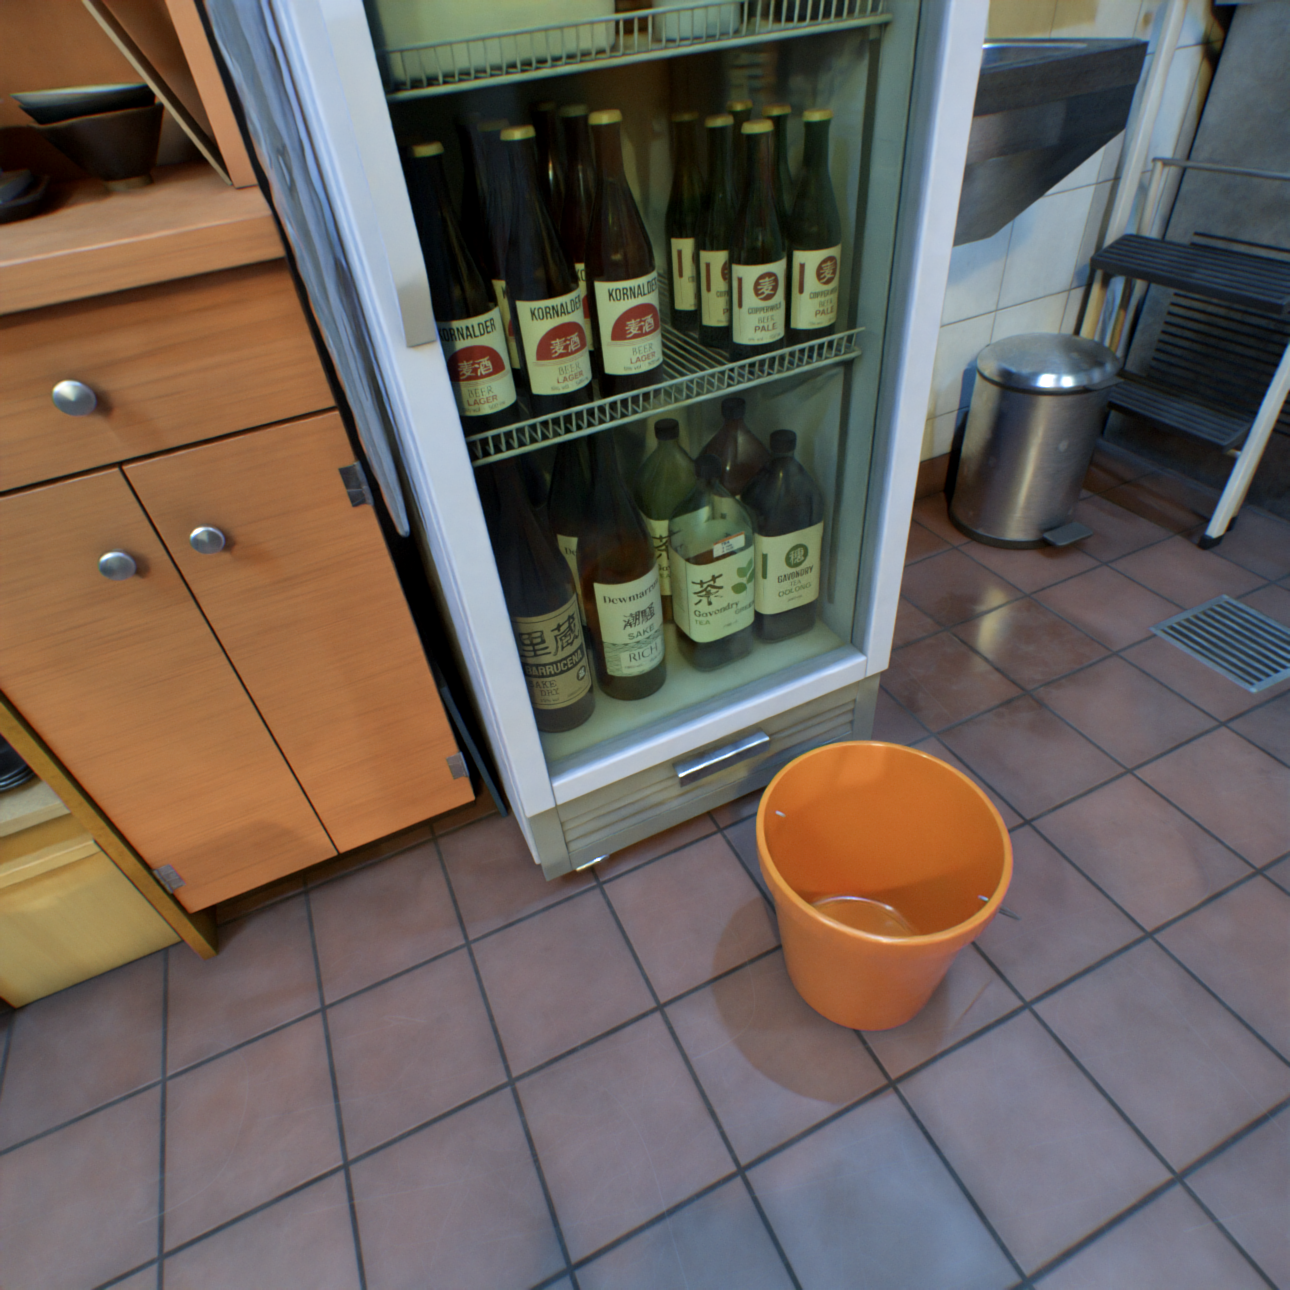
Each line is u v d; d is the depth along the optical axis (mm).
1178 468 1820
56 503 722
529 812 992
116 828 947
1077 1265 766
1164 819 1132
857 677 1119
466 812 1271
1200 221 1604
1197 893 1042
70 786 878
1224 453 1575
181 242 628
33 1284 841
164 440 729
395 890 1172
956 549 1682
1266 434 1442
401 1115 932
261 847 1051
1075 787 1189
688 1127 892
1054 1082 889
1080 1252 773
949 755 1260
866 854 1039
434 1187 872
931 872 979
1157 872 1071
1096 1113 862
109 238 621
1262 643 1381
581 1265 805
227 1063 1000
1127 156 1479
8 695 802
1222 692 1303
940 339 1609
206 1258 843
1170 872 1069
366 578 893
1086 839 1120
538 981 1041
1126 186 1500
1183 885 1053
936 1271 773
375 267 579
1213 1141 832
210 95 699
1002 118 998
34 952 1047
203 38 676
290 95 642
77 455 707
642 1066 947
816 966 874
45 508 721
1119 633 1435
